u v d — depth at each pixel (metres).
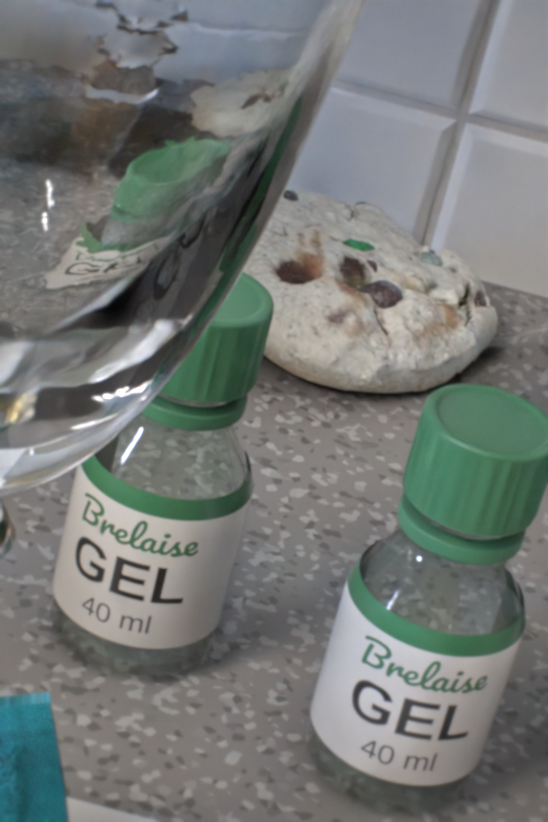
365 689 0.442
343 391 0.588
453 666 0.435
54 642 0.477
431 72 0.633
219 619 0.479
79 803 0.437
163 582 0.459
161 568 0.457
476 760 0.456
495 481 0.421
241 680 0.480
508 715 0.490
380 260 0.607
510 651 0.442
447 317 0.593
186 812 0.443
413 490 0.430
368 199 0.653
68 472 0.530
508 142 0.641
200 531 0.455
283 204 0.615
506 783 0.471
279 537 0.527
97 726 0.458
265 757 0.461
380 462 0.563
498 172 0.645
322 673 0.456
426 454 0.425
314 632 0.500
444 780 0.451
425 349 0.585
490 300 0.647
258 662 0.487
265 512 0.534
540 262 0.656
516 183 0.646
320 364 0.574
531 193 0.646
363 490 0.551
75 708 0.461
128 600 0.461
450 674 0.436
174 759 0.455
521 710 0.493
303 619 0.503
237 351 0.441
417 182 0.649
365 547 0.531
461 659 0.435
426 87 0.635
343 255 0.602
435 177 0.648
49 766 0.374
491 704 0.448
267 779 0.456
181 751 0.457
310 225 0.610
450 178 0.649
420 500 0.428
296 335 0.574
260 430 0.564
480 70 0.633
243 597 0.505
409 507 0.435
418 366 0.584
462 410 0.430
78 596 0.466
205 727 0.465
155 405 0.447
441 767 0.449
